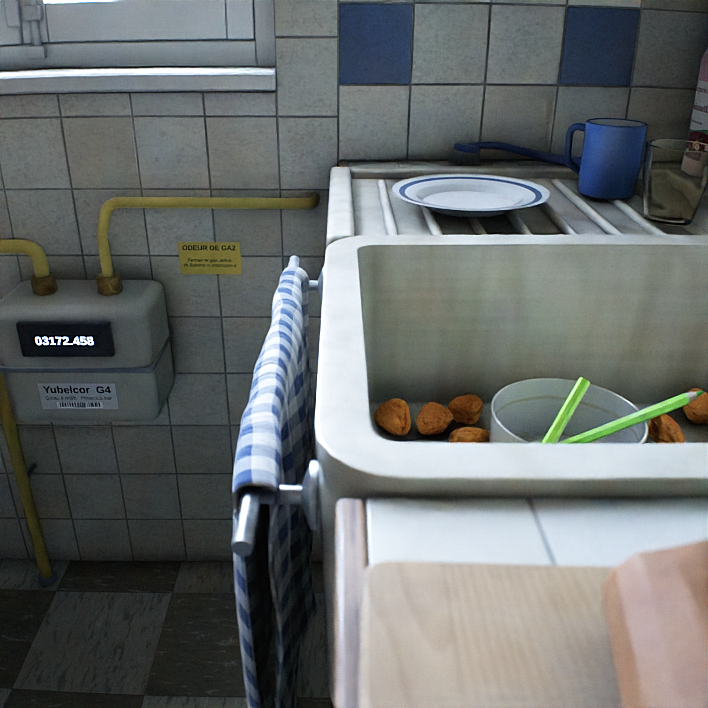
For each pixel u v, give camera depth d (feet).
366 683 0.774
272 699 1.999
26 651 4.314
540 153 3.629
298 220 3.962
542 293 2.415
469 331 2.473
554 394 2.347
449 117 3.720
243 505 1.334
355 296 1.906
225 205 3.763
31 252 3.697
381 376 2.547
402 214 2.936
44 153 3.798
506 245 2.344
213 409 4.508
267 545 2.068
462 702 0.751
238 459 1.459
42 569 4.797
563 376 2.547
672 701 0.598
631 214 2.872
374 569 0.932
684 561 0.735
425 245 2.343
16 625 4.504
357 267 2.125
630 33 3.533
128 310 3.644
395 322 2.459
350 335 1.674
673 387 2.566
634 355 2.512
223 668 4.238
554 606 0.875
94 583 4.867
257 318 4.227
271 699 1.991
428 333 2.476
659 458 1.214
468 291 2.411
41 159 3.812
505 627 0.845
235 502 1.384
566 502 1.167
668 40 3.545
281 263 4.073
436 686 0.769
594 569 0.934
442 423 2.359
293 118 3.721
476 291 2.411
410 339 2.486
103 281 3.744
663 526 1.111
